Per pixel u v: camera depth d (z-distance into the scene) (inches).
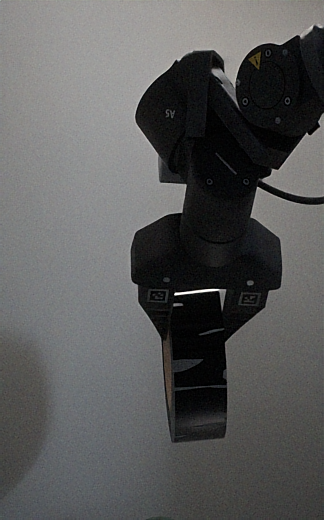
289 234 63.36
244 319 49.78
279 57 42.43
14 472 58.01
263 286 47.74
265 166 43.86
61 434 58.87
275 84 42.45
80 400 59.24
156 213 60.80
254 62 42.83
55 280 58.92
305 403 63.51
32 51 58.72
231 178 43.74
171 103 44.38
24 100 58.53
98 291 59.67
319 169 64.05
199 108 43.95
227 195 43.45
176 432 50.85
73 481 59.03
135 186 60.44
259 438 62.55
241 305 48.95
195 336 49.91
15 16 58.45
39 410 58.51
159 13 61.06
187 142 44.08
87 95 59.65
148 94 44.74
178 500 60.93
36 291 58.57
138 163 60.52
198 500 61.31
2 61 58.18
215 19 62.13
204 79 44.09
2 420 57.86
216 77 44.29
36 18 58.81
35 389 58.46
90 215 59.60
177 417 50.32
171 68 44.81
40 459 58.48
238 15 62.58
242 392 62.26
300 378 63.44
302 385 63.47
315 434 63.69
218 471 61.72
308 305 63.68
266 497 62.63
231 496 61.94
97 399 59.54
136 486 60.16
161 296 48.37
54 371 58.81
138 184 60.50
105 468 59.62
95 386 59.52
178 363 49.75
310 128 43.89
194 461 61.27
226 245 45.30
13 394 58.08
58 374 58.88
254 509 62.38
